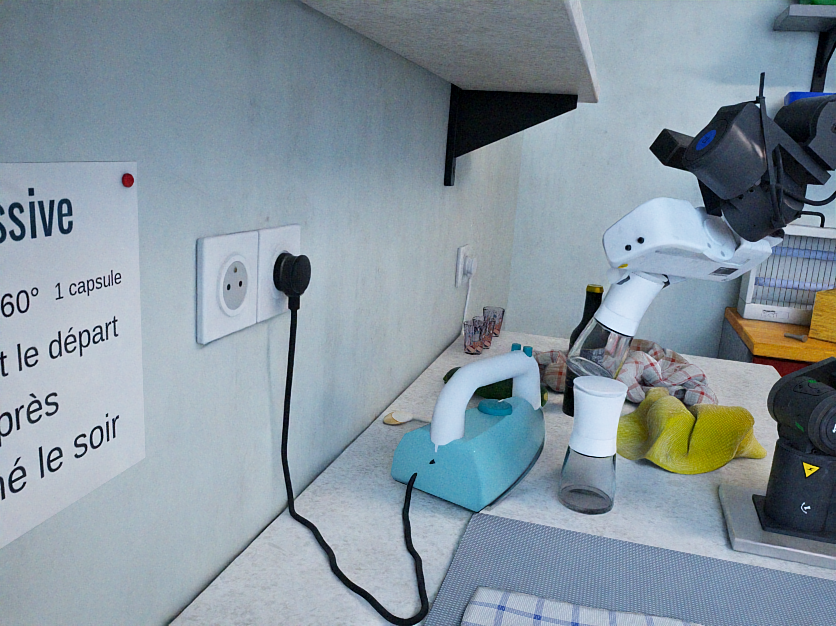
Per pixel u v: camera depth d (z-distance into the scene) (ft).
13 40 1.154
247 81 1.889
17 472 1.273
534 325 7.483
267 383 2.234
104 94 1.377
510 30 2.200
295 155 2.225
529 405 2.894
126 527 1.616
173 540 1.815
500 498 2.505
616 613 1.877
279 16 2.011
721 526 2.451
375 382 3.337
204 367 1.861
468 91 4.031
